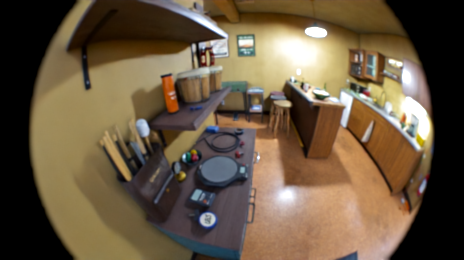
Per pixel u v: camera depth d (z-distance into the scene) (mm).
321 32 1385
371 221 649
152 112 502
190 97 592
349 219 845
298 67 2622
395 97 994
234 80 3120
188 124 426
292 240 881
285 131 2613
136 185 302
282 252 795
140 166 411
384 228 414
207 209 484
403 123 661
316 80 2657
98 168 247
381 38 829
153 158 390
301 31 2144
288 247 826
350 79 2337
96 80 222
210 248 437
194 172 675
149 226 425
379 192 906
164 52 510
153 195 369
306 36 2176
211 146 874
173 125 434
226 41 2631
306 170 1653
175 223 418
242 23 2345
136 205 383
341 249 589
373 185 1058
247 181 606
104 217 221
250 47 2616
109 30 159
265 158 1973
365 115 1704
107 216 235
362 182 1193
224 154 795
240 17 2268
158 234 468
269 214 1187
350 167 1503
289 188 1445
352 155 1714
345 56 2090
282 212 1182
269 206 1273
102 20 96
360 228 671
